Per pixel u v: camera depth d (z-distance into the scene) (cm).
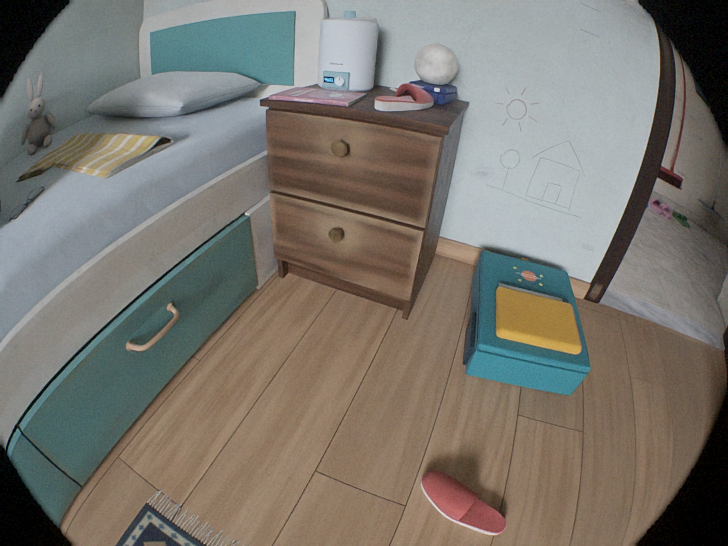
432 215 83.3
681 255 146.4
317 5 87.6
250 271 96.9
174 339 73.2
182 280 71.3
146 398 67.4
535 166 95.3
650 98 66.0
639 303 110.1
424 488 60.2
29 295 39.8
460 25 80.7
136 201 58.5
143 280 62.6
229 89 93.8
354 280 95.9
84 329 50.5
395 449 68.5
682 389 75.5
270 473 62.3
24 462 31.7
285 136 79.0
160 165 62.5
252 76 109.2
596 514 51.5
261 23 96.2
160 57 116.9
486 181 104.8
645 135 73.3
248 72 108.8
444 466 65.4
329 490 60.6
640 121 71.9
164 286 66.4
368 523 55.5
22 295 38.3
